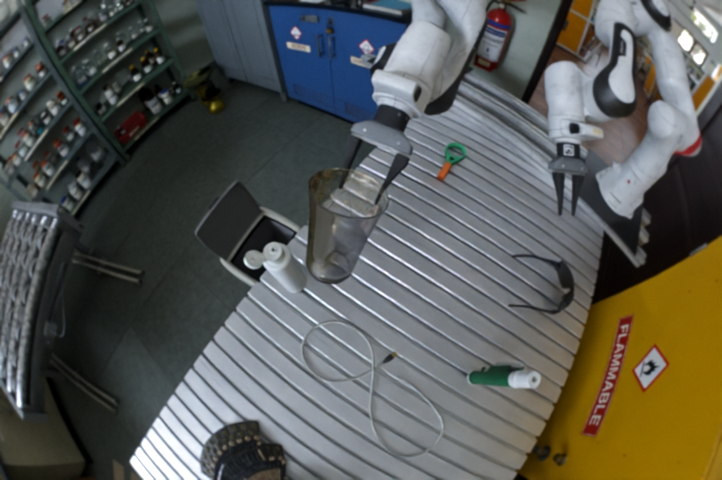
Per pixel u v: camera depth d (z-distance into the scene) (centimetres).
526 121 73.2
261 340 51.8
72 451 66.6
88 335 116.3
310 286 56.4
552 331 51.0
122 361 112.2
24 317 47.3
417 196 65.6
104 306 125.3
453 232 61.2
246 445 41.1
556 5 67.6
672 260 58.3
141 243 143.4
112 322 121.4
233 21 133.5
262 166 164.0
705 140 41.8
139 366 112.2
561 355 48.6
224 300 129.2
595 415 40.5
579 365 59.4
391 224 62.1
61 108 94.7
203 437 42.6
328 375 49.2
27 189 92.1
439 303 54.6
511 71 115.1
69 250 75.2
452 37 119.3
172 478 37.1
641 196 50.3
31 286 53.0
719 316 16.4
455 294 55.3
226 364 49.5
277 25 124.0
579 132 37.1
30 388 43.1
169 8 137.1
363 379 48.8
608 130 193.7
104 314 123.1
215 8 127.1
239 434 42.4
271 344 52.0
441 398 46.9
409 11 89.4
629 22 23.5
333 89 150.3
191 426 43.4
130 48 115.9
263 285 57.8
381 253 59.3
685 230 53.8
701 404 12.7
